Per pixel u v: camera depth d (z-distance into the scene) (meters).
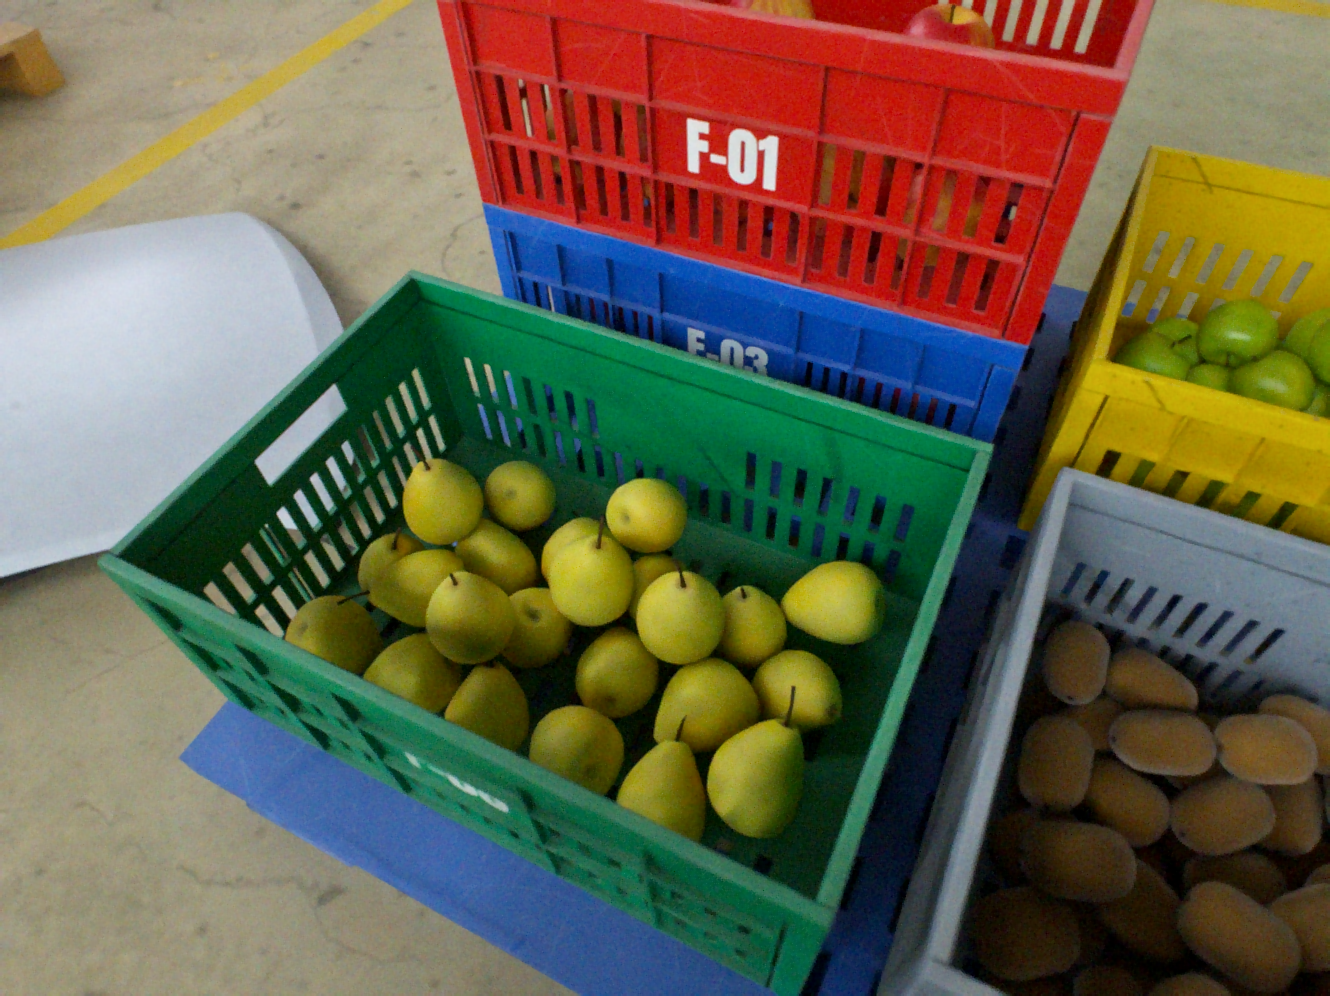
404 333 0.846
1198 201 0.940
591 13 0.695
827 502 0.941
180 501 0.668
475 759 0.537
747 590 0.760
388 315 0.817
